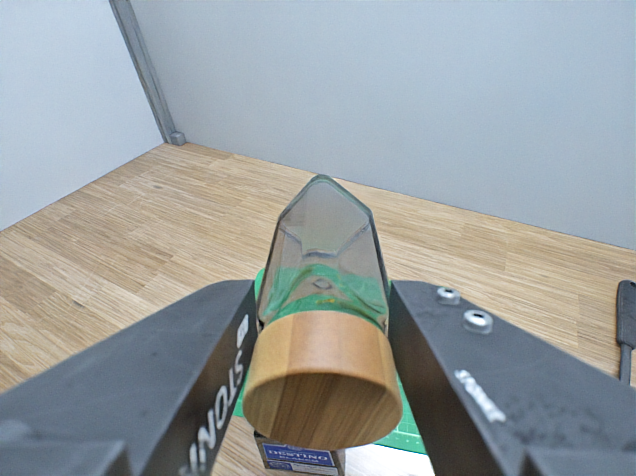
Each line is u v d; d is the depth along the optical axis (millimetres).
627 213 470
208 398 64
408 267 491
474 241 527
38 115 600
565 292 444
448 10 421
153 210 630
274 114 661
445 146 535
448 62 458
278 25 541
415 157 573
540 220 537
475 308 86
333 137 628
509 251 507
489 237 532
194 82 711
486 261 493
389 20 460
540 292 446
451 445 56
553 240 521
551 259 490
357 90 547
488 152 509
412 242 531
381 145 590
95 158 714
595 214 491
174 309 86
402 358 91
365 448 317
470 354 65
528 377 58
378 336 96
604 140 429
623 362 356
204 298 93
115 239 569
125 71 715
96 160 717
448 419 58
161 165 765
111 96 705
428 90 493
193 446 56
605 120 415
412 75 491
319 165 690
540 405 51
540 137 462
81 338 423
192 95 738
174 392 54
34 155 612
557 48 394
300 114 631
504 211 557
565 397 53
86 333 428
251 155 770
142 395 54
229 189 674
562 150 459
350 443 102
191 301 91
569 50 390
